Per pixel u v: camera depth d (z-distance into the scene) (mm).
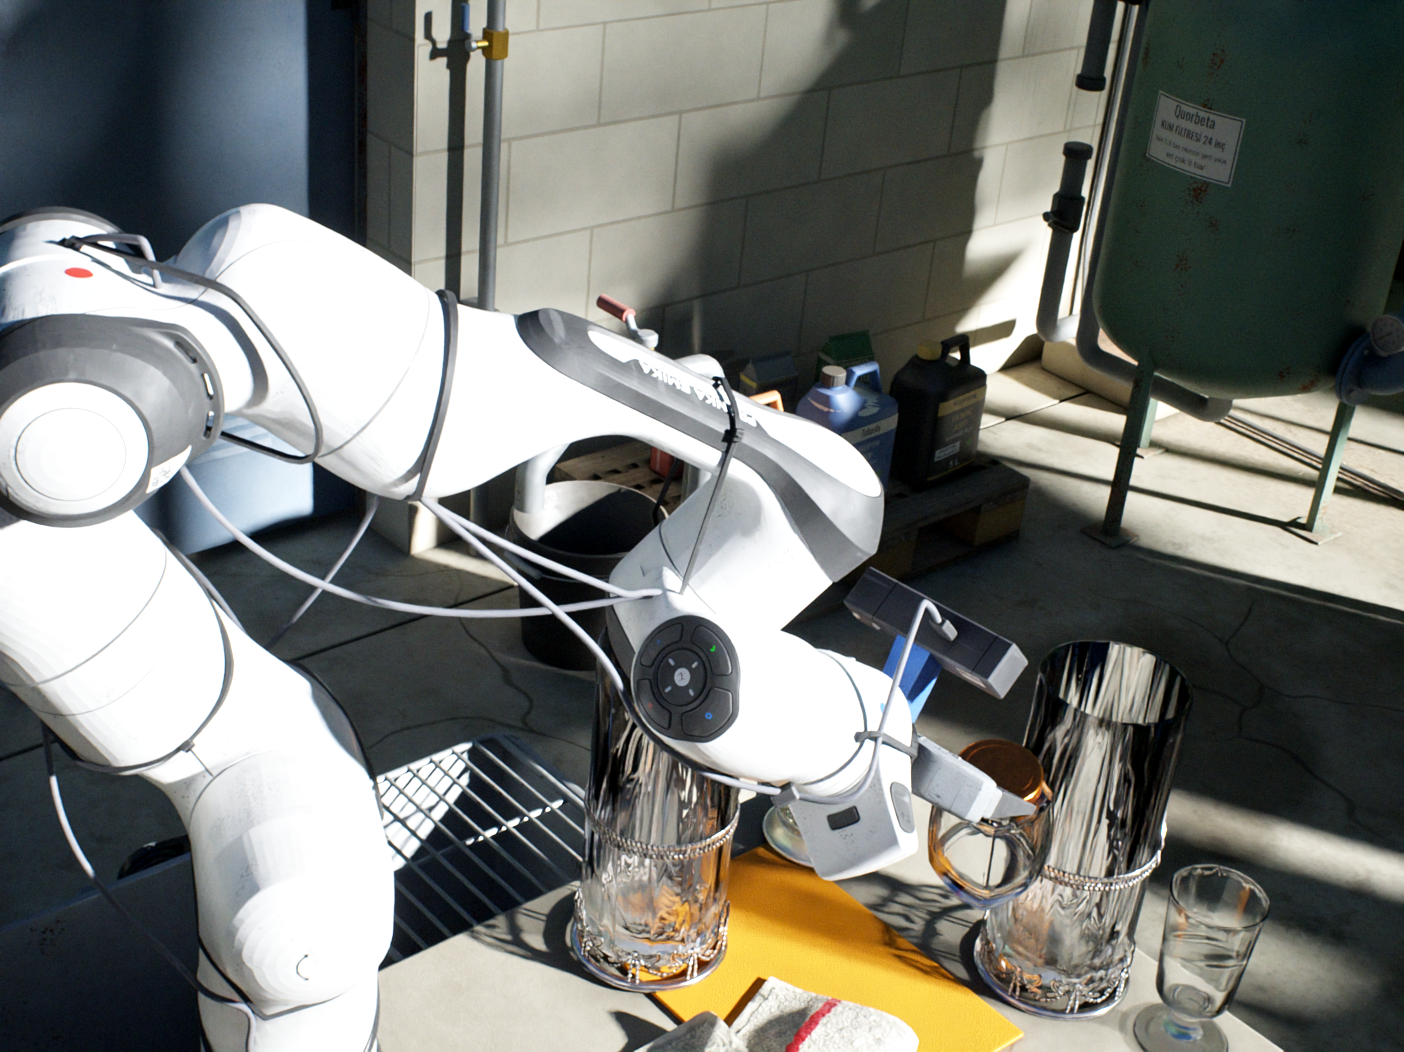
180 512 3519
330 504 3746
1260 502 4232
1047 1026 1555
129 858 2627
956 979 1587
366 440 985
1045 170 4520
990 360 4696
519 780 2171
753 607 1116
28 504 893
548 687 3336
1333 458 4025
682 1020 1518
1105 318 3905
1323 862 3103
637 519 3474
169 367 902
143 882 1987
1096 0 4063
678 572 1119
